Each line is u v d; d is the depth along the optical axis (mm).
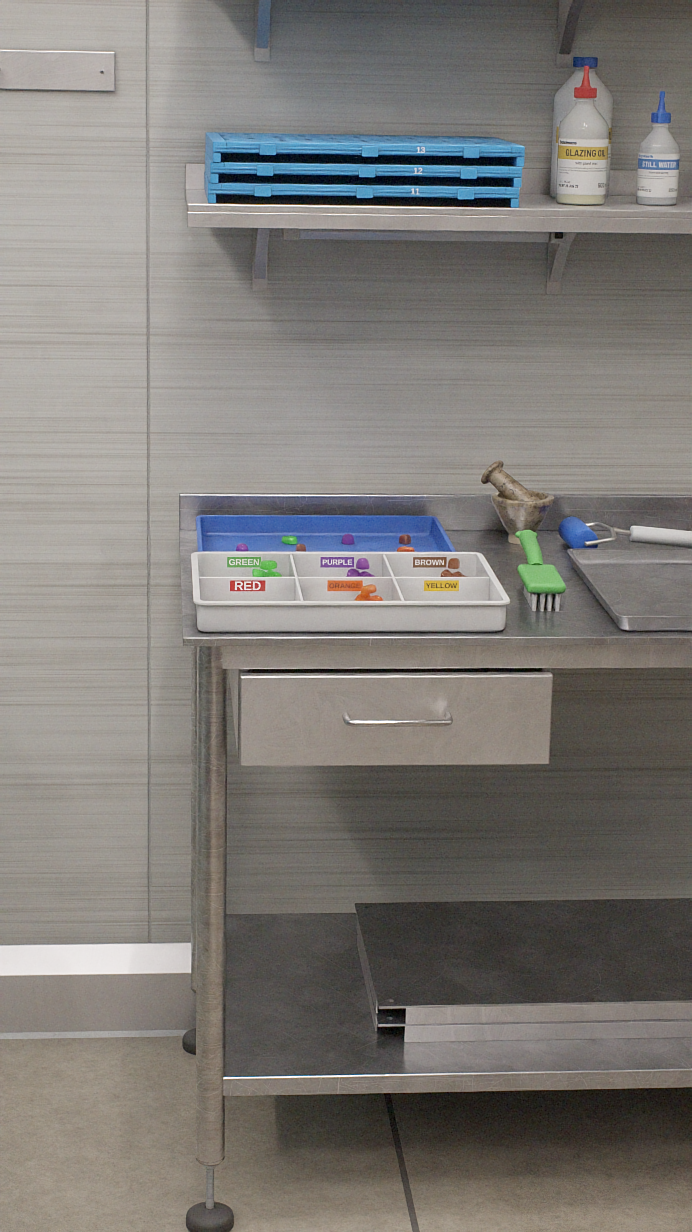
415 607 3011
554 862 3887
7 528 3659
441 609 3015
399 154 3264
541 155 3574
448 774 3830
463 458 3690
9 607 3693
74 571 3686
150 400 3625
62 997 3823
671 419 3702
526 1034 3312
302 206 3268
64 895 3829
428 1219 3273
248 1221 3258
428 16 3505
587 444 3701
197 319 3597
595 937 3544
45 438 3626
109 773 3780
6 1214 3263
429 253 3600
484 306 3629
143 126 3513
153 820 3808
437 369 3649
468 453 3689
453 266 3608
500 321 3637
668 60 3552
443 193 3283
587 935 3551
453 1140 3508
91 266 3562
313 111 3528
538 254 3614
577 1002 3305
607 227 3312
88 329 3587
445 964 3430
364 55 3512
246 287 3590
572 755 3839
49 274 3560
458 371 3653
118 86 3494
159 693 3751
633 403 3690
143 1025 3849
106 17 3466
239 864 3841
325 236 3359
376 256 3594
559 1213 3297
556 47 3533
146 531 3679
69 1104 3599
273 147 3240
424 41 3514
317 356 3628
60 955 3835
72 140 3510
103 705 3749
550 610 3151
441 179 3435
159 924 3857
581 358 3664
